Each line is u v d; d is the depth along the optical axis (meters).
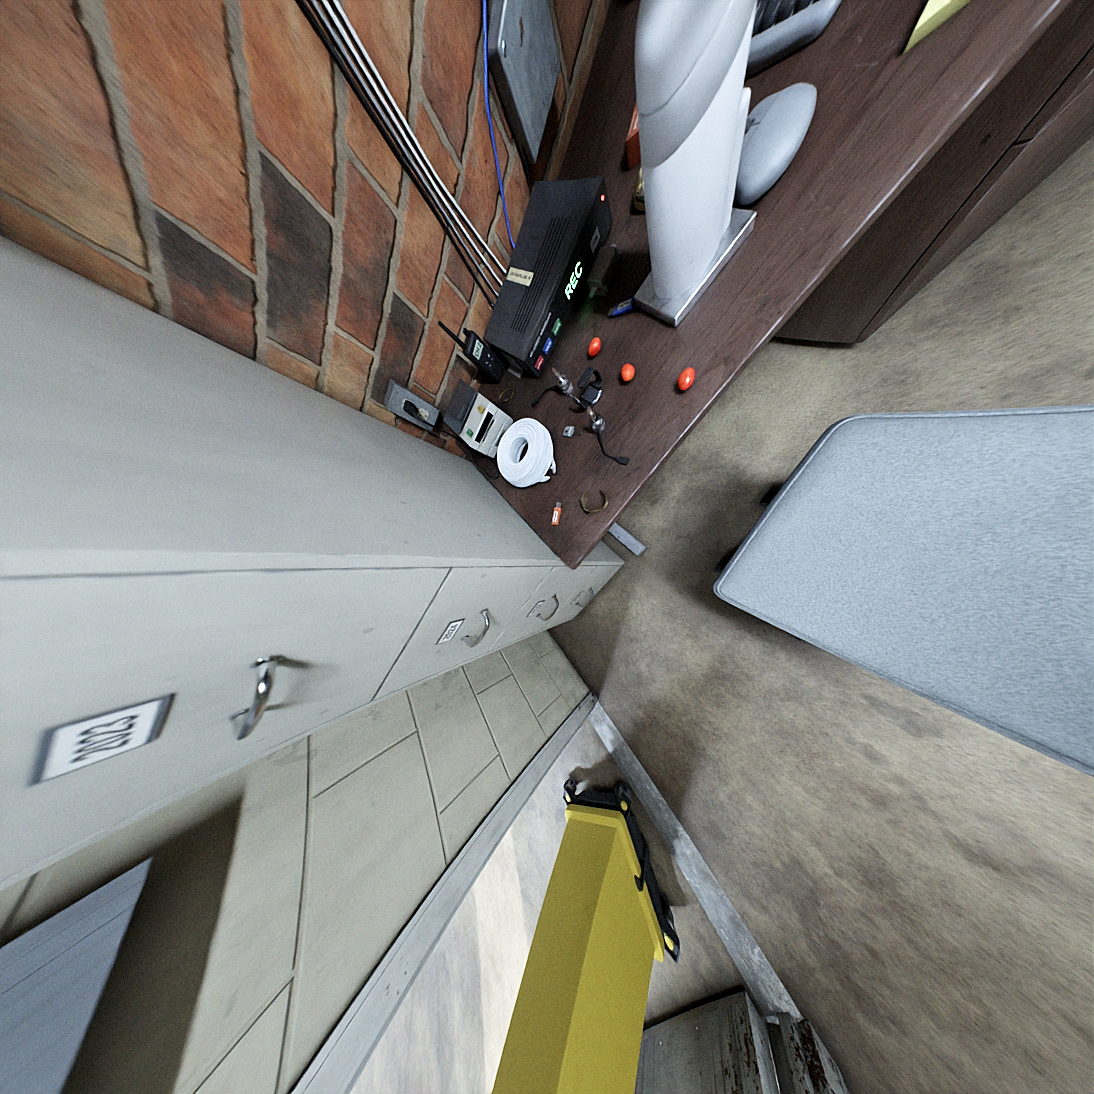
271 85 0.426
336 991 0.462
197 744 0.332
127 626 0.213
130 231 0.430
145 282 0.450
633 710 1.123
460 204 0.557
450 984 1.691
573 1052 0.687
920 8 0.336
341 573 0.277
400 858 0.557
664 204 0.334
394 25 0.453
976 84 0.308
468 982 1.608
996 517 0.423
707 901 0.954
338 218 0.490
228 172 0.436
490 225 0.597
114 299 0.427
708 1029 0.924
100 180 0.411
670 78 0.273
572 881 0.915
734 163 0.342
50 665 0.210
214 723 0.324
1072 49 0.471
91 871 0.447
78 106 0.392
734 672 0.919
